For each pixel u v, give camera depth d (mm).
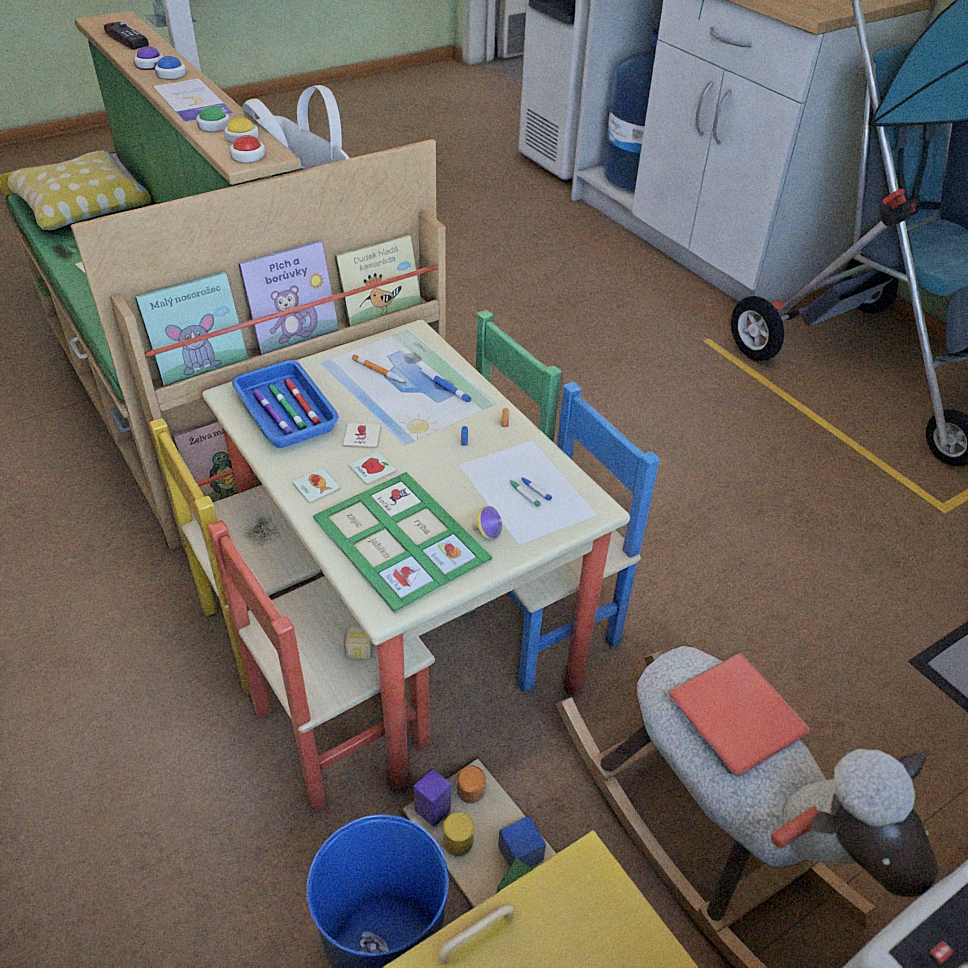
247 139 1681
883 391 2609
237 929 1502
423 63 4397
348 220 1835
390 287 1948
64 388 2517
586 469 2336
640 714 1817
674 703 1441
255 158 1690
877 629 1988
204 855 1589
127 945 1479
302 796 1672
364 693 1508
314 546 1441
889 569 2116
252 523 1778
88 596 1994
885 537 2190
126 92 2124
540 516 1502
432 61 4417
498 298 2908
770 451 2406
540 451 1619
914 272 2233
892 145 2280
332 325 1906
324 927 1401
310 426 1647
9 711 1783
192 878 1560
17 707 1790
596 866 1274
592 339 2757
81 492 2226
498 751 1750
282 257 1787
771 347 2607
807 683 1881
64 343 2535
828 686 1877
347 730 1773
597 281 2999
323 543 1446
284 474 1559
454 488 1545
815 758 1757
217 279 1738
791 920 1536
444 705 1820
